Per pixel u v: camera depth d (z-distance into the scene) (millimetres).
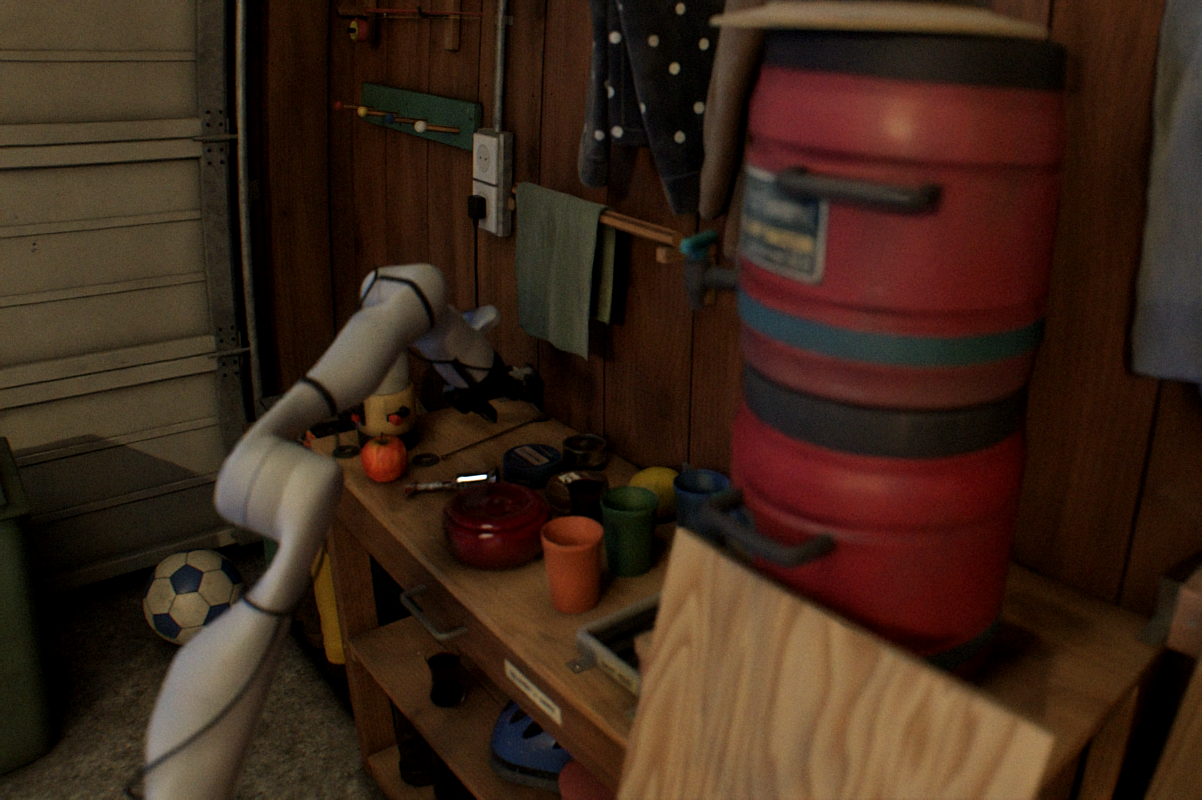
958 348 703
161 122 1850
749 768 724
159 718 692
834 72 673
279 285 2198
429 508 1268
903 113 660
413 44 1855
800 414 731
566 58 1489
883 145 663
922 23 634
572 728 965
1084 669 854
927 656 763
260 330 2177
